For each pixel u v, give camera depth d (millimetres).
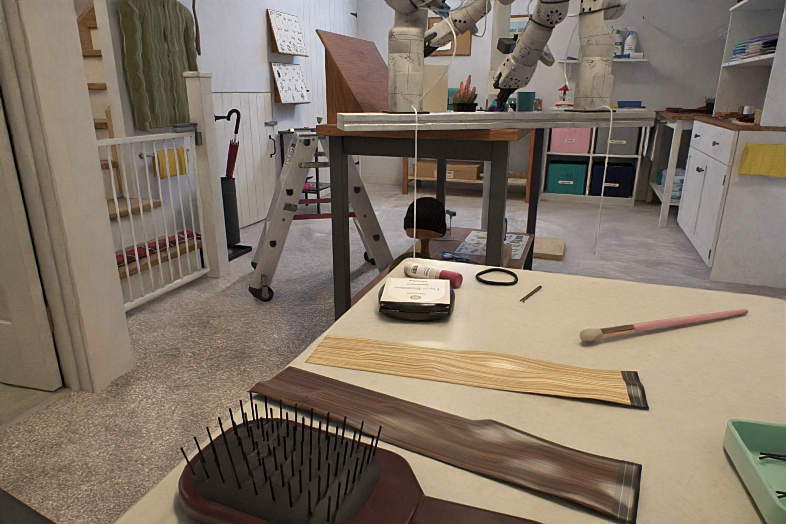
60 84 1512
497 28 2664
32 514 117
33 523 114
